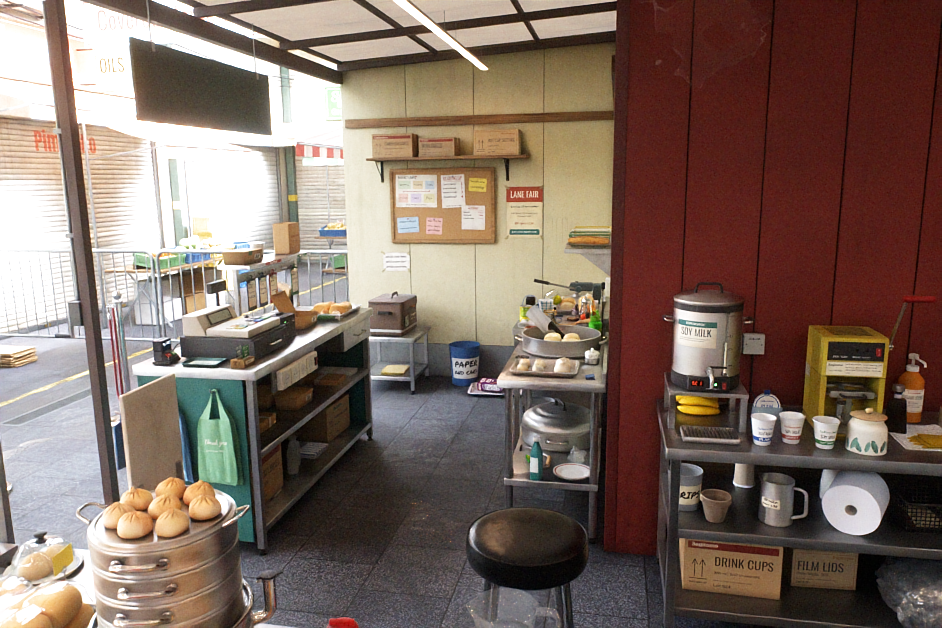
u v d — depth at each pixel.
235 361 3.239
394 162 6.129
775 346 3.045
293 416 3.816
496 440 4.822
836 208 2.897
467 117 5.912
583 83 5.697
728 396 2.720
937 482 2.974
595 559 3.304
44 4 3.022
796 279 2.978
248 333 3.352
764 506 2.685
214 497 1.408
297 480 3.907
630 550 3.347
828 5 2.770
